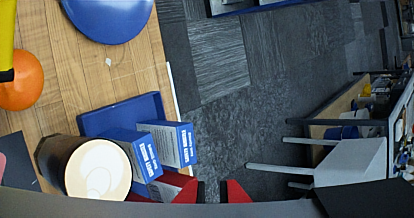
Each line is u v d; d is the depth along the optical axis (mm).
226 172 2099
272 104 2513
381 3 5584
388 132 2083
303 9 2980
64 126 440
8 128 375
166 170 535
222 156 2075
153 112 558
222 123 2085
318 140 2370
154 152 434
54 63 432
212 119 2019
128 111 521
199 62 1955
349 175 1715
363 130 2976
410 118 2654
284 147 2634
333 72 3452
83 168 317
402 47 7061
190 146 482
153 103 559
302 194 2712
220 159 2060
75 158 311
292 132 2735
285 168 2032
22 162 385
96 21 479
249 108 2296
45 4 420
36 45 410
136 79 538
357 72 3920
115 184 345
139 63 544
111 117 497
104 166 336
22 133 389
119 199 347
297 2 1587
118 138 436
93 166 326
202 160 1944
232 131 2154
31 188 391
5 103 326
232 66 2176
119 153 352
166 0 1781
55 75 432
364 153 1886
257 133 2359
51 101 426
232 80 2171
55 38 433
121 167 352
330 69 3390
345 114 2953
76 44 459
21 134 388
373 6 5052
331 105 2846
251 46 2339
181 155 469
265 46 2470
